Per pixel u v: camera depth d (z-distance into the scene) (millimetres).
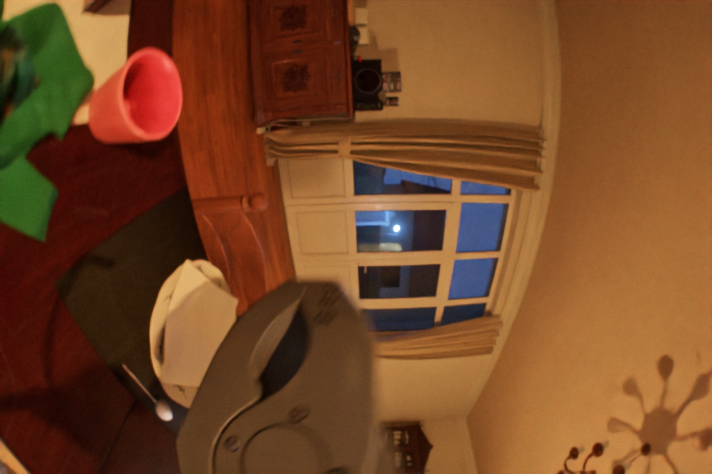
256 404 71
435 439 4896
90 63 152
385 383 4597
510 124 2561
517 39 2098
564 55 1896
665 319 959
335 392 74
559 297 2528
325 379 78
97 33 142
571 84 1946
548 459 1940
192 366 356
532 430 2512
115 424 178
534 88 2336
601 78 1471
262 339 95
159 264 334
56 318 138
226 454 52
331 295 124
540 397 2558
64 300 153
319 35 1853
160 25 253
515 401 3170
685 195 802
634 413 992
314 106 2147
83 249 191
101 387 179
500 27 2063
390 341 3818
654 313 1095
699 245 678
